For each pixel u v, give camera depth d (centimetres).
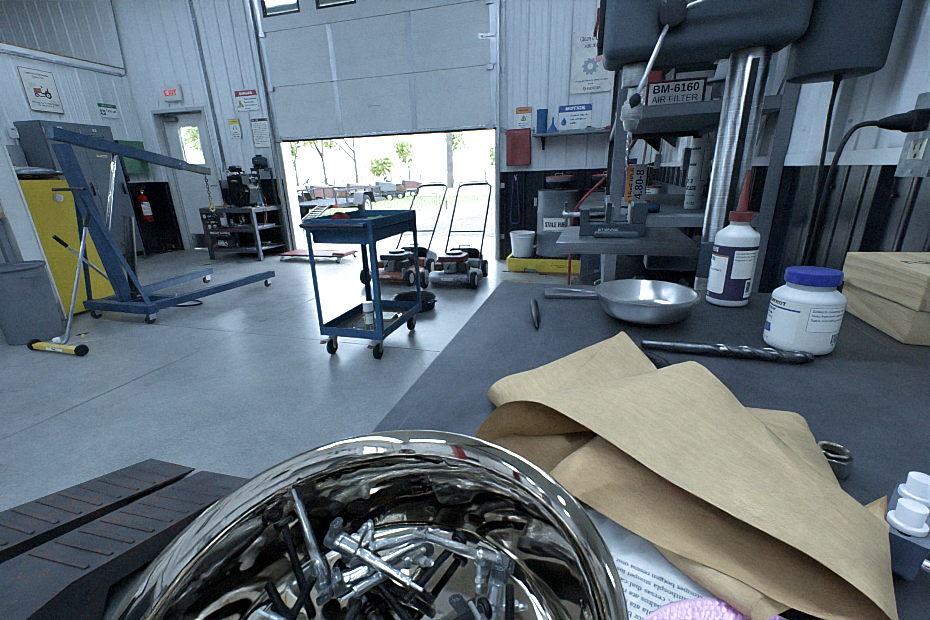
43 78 545.5
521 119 492.5
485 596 19.5
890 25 75.0
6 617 98.4
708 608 19.2
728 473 20.8
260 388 234.3
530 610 18.8
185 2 573.6
